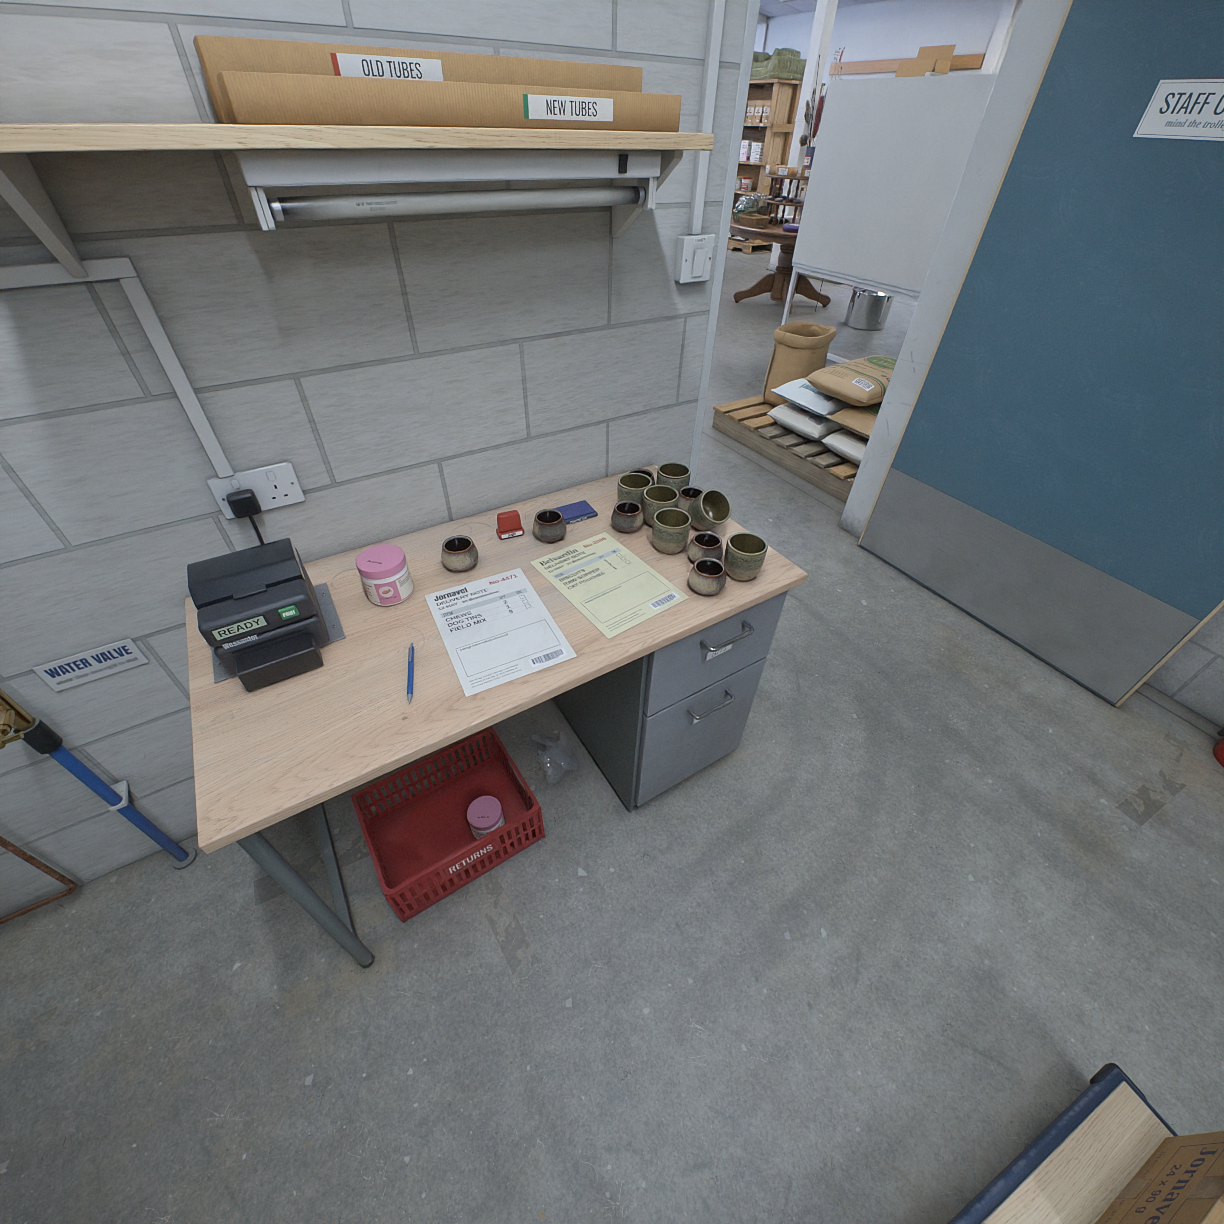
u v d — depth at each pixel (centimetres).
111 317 80.4
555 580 115.8
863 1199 98.9
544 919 133.7
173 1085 108.5
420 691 92.8
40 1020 115.6
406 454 116.9
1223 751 169.7
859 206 349.0
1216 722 181.9
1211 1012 121.1
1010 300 172.5
